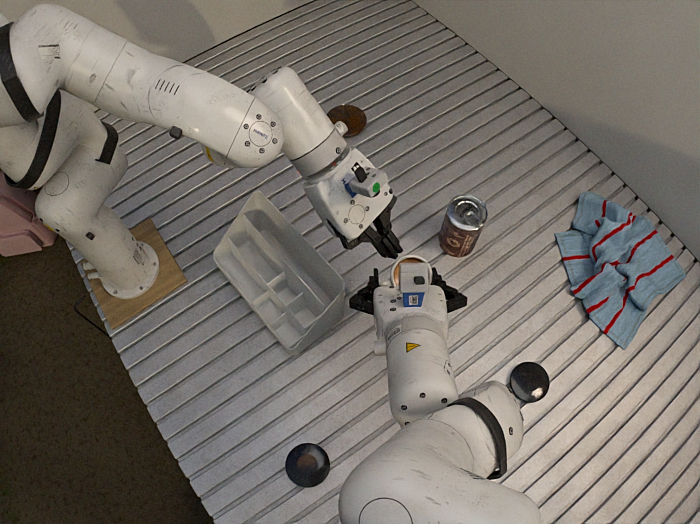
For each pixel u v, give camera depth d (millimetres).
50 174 671
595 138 1089
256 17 1296
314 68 1239
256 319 957
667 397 871
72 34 468
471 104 1182
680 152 896
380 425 870
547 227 1036
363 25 1312
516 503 309
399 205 1060
